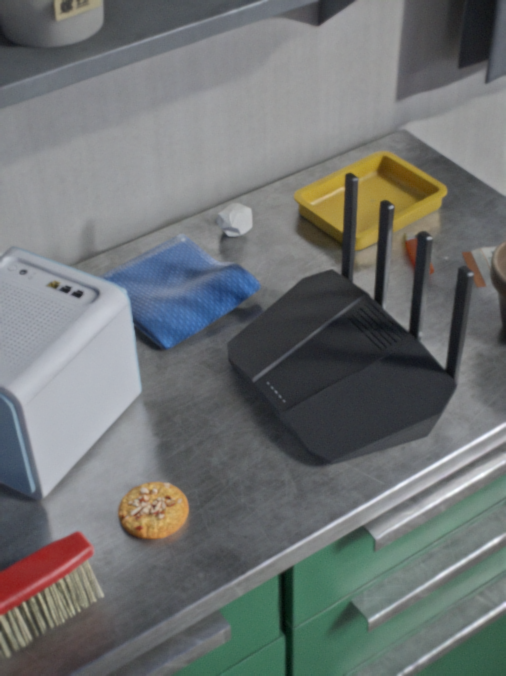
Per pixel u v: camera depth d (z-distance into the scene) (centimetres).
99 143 134.4
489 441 118.7
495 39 148.2
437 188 146.6
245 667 120.1
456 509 128.0
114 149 136.2
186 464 115.8
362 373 118.3
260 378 121.2
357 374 118.3
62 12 96.8
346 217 124.1
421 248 113.0
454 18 157.8
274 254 141.4
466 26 154.0
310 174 154.5
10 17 98.6
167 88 135.6
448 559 129.3
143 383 124.8
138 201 143.2
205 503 111.9
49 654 99.6
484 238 142.8
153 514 109.3
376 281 123.7
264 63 142.3
